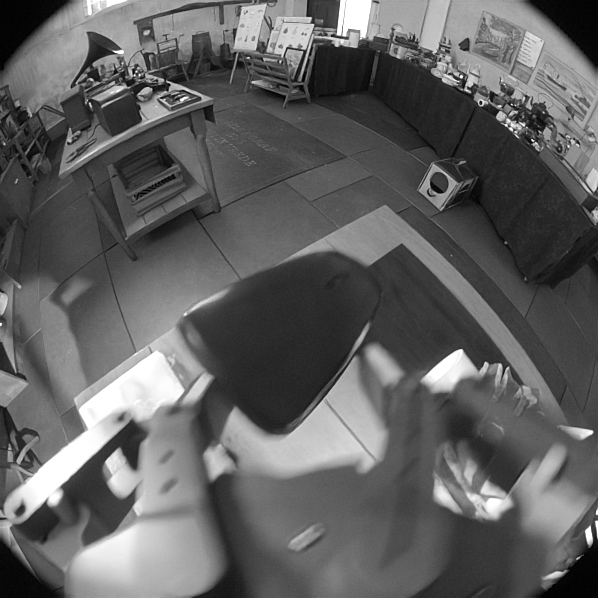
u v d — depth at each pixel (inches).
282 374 3.77
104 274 51.49
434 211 65.72
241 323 4.10
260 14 71.59
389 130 89.56
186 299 49.49
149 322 46.77
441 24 64.97
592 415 36.60
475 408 2.21
